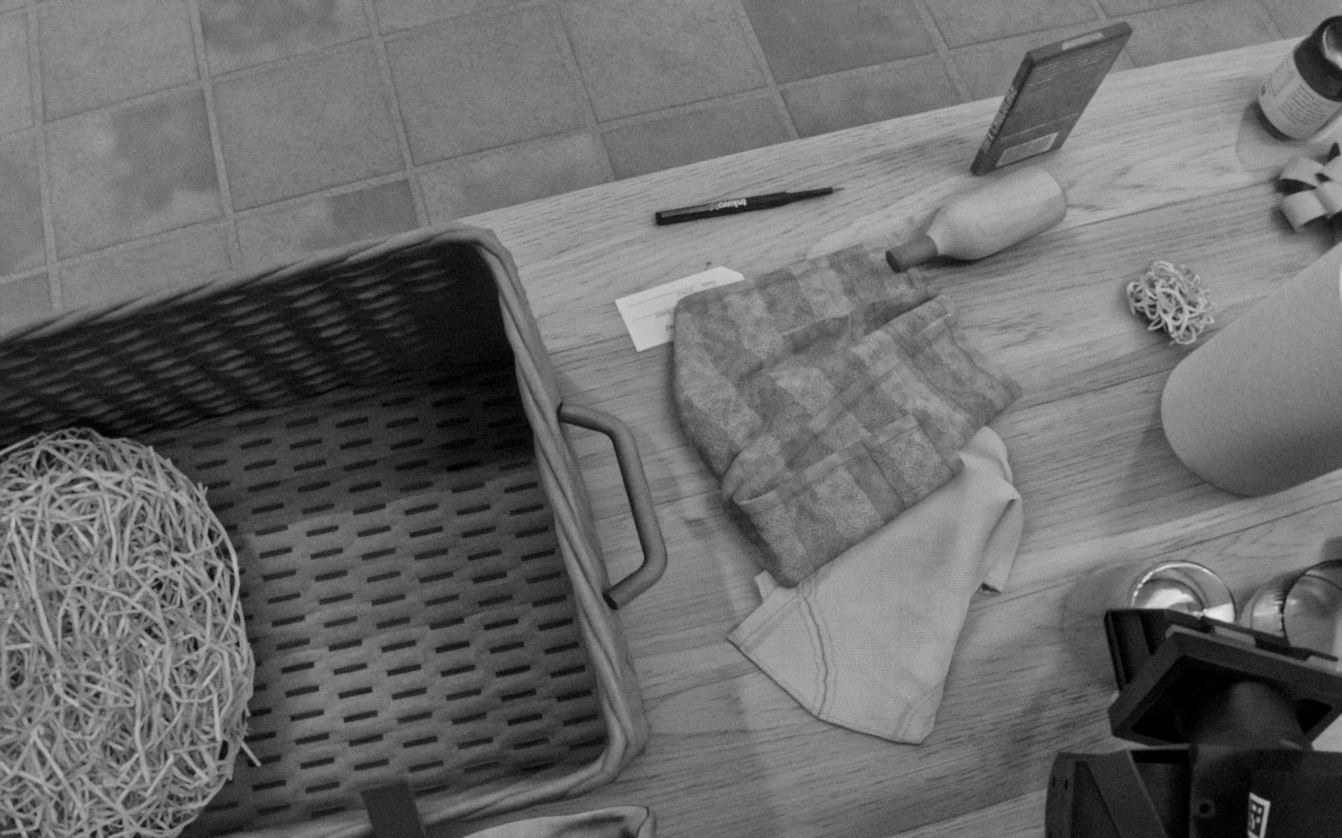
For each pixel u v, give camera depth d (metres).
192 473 0.732
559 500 0.520
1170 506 0.732
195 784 0.610
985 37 1.863
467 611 0.704
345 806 0.667
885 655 0.694
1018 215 0.749
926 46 1.856
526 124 1.805
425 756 0.673
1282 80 0.782
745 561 0.721
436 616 0.701
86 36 1.871
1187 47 1.862
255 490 0.729
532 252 0.790
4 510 0.674
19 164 1.789
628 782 0.678
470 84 1.830
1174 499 0.734
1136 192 0.807
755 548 0.711
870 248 0.787
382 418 0.743
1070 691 0.695
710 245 0.792
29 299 1.709
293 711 0.683
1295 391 0.590
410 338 0.688
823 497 0.704
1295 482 0.691
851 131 0.822
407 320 0.657
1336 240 0.793
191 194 1.767
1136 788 0.445
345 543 0.718
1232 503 0.733
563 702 0.687
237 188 1.770
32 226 1.751
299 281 0.581
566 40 1.860
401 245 0.563
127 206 1.761
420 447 0.738
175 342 0.609
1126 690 0.559
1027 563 0.721
